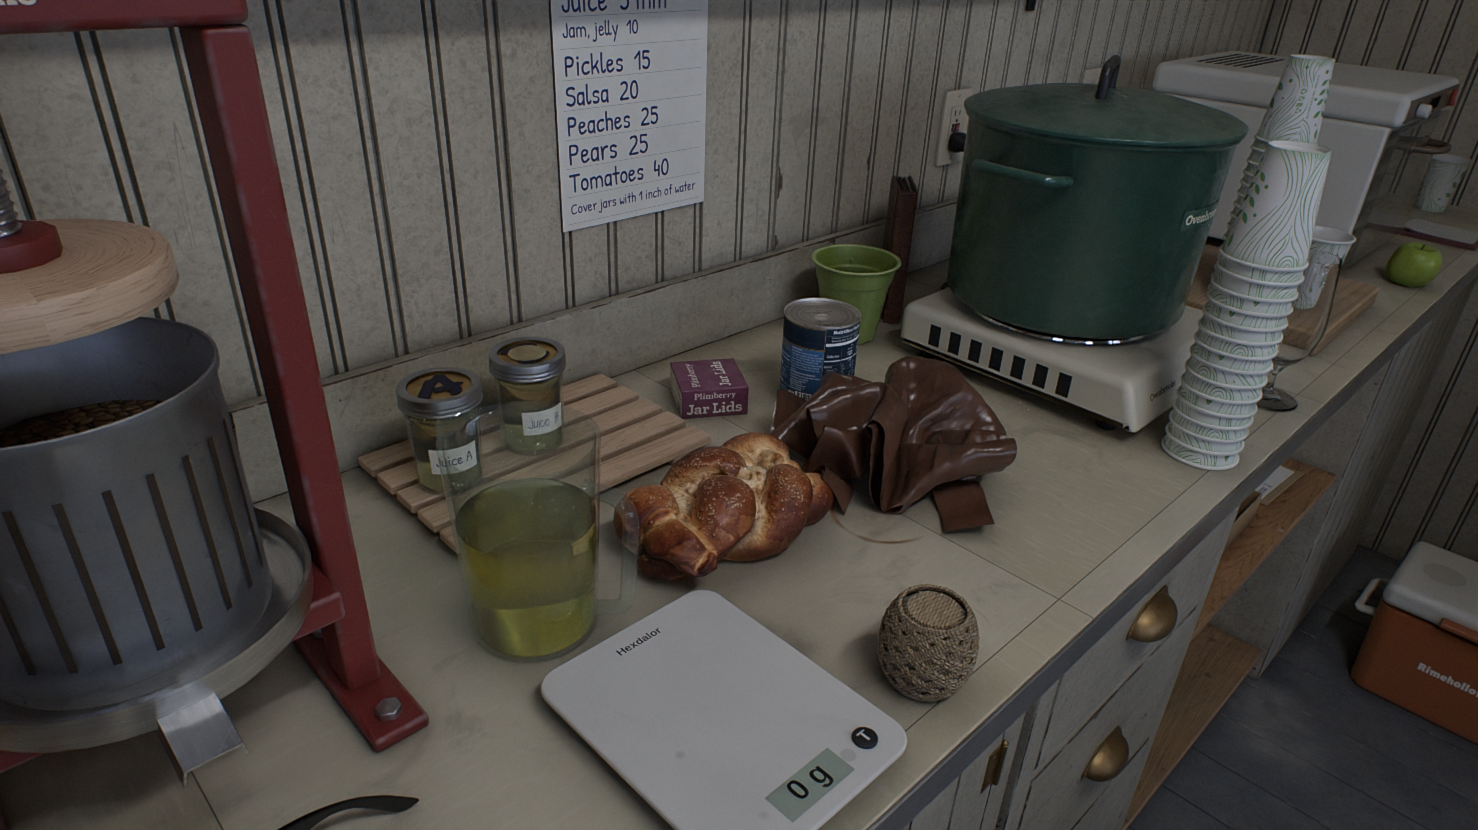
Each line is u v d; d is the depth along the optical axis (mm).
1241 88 1571
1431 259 1502
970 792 830
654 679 669
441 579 786
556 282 1042
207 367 525
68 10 403
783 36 1142
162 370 548
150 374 551
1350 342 1320
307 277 845
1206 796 1714
